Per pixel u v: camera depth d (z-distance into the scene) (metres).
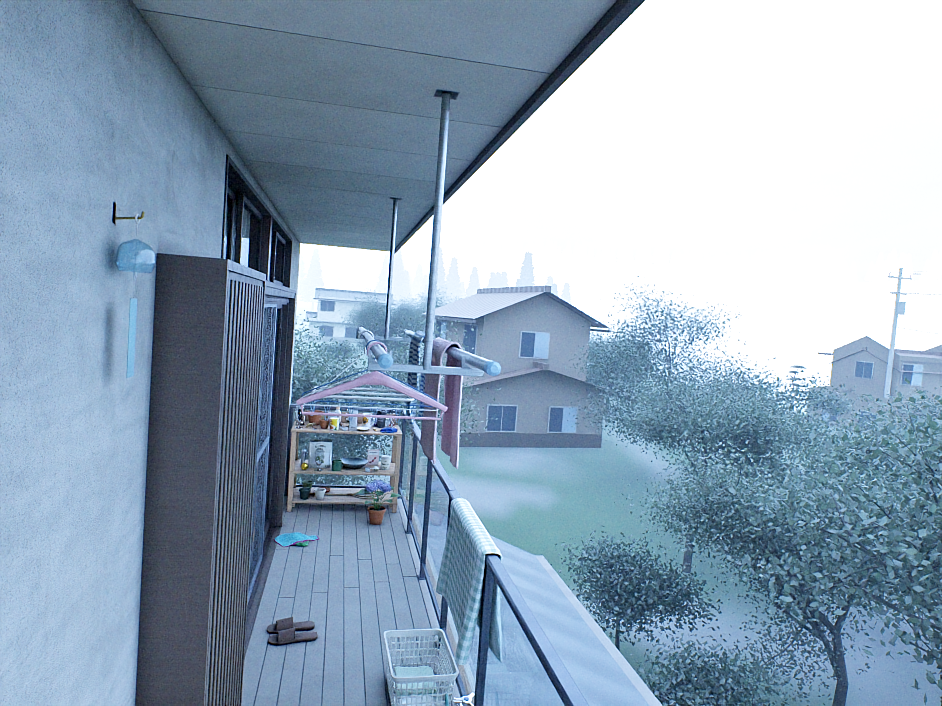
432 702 2.837
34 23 0.863
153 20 1.302
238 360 1.796
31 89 0.866
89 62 1.047
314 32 1.301
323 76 1.548
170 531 1.532
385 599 4.008
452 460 2.024
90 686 1.235
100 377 1.184
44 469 0.979
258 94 1.721
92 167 1.086
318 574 4.303
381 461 5.804
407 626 3.686
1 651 0.883
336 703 2.924
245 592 2.272
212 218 2.064
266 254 3.596
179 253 1.686
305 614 3.737
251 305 1.965
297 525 5.217
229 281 1.566
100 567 1.248
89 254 1.097
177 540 1.536
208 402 1.528
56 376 1.000
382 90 1.616
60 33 0.940
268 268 3.621
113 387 1.256
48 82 0.913
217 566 1.656
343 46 1.360
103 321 1.181
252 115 1.922
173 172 1.580
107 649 1.319
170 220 1.581
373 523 5.361
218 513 1.640
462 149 2.133
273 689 2.993
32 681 0.984
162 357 1.501
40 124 0.897
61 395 1.022
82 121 1.035
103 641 1.292
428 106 1.714
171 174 1.564
